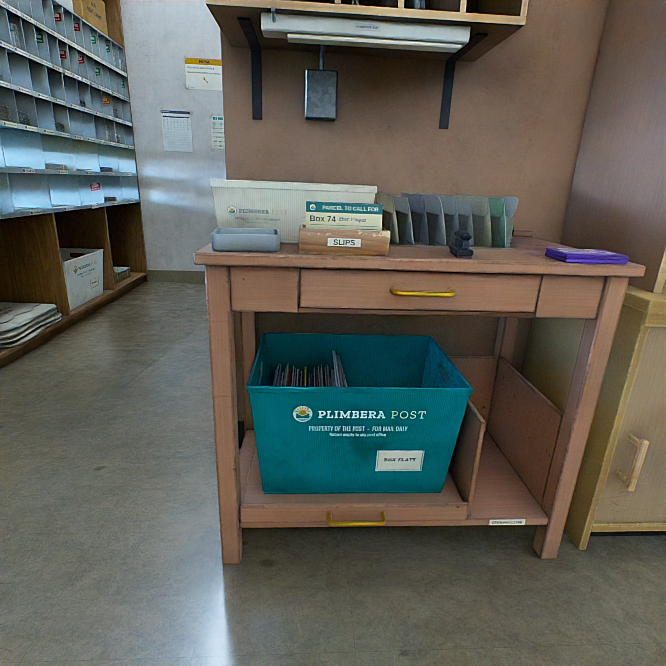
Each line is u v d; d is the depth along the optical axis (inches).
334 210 31.04
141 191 133.04
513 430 46.88
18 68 79.76
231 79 42.81
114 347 87.17
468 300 32.65
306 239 30.61
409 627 34.37
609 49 41.58
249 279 31.28
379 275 31.64
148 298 122.59
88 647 31.97
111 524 43.25
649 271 36.20
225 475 36.14
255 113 43.77
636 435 38.77
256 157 45.25
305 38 33.73
